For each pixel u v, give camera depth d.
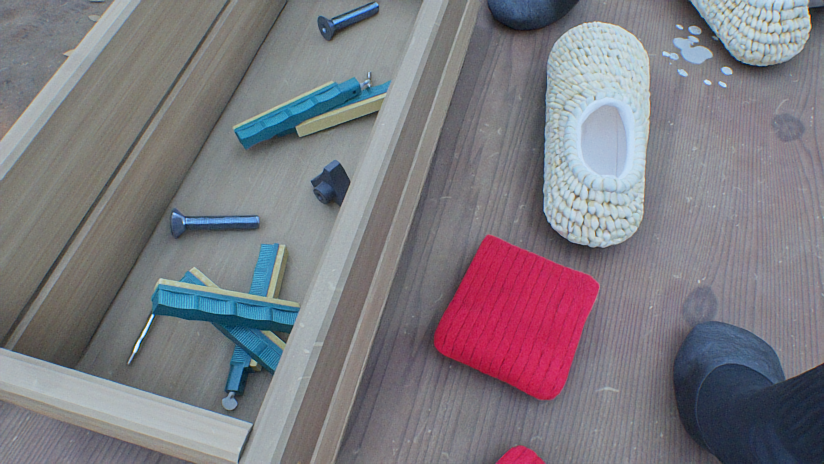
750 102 0.566
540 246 0.482
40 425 0.404
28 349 0.343
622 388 0.422
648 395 0.420
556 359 0.395
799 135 0.546
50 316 0.354
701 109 0.561
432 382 0.423
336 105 0.486
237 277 0.428
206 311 0.347
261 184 0.471
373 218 0.297
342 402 0.345
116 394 0.237
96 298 0.395
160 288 0.335
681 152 0.534
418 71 0.334
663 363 0.432
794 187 0.515
